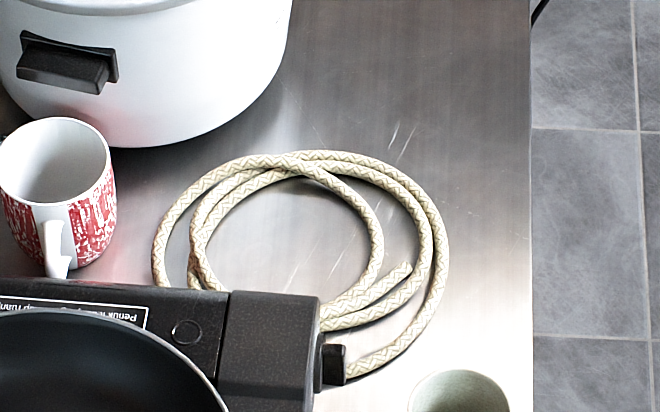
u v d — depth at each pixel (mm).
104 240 1347
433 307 1329
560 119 2501
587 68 2559
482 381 1194
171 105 1353
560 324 2291
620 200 2413
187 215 1394
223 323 1278
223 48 1331
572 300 2314
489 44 1502
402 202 1392
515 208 1396
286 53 1497
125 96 1336
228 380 1187
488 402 1207
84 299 1227
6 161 1332
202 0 1277
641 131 2487
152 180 1416
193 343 1204
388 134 1443
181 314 1219
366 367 1297
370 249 1373
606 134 2484
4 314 1142
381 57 1494
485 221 1389
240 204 1400
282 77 1481
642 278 2334
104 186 1306
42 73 1288
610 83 2541
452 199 1402
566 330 2286
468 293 1347
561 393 2229
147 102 1344
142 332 1133
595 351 2266
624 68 2558
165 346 1127
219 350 1230
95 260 1368
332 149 1434
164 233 1372
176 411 1138
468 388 1207
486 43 1503
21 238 1329
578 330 2286
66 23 1276
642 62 2565
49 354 1160
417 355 1314
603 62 2565
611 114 2506
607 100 2522
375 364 1299
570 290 2324
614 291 2322
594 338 2278
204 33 1304
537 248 2365
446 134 1442
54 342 1156
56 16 1273
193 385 1122
